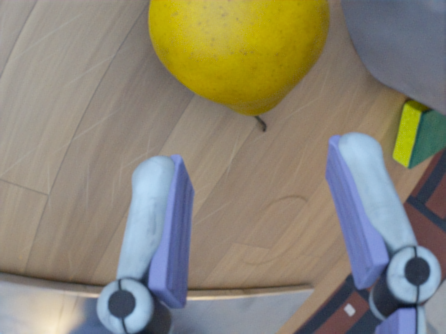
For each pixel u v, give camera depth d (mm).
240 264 233
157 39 90
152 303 56
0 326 144
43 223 140
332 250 298
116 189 151
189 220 80
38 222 138
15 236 134
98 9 104
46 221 140
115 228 162
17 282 139
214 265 218
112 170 145
